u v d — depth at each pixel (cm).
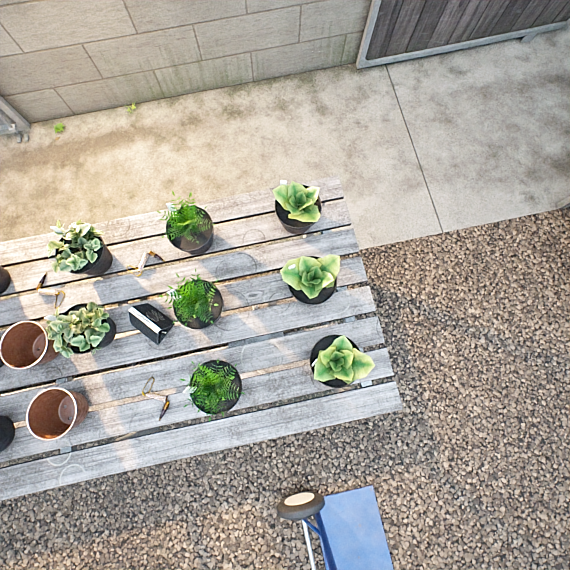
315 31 188.9
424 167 198.4
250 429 97.9
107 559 156.7
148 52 180.5
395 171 198.1
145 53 180.6
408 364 174.1
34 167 201.6
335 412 98.7
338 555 155.0
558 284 182.3
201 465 164.8
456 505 159.7
